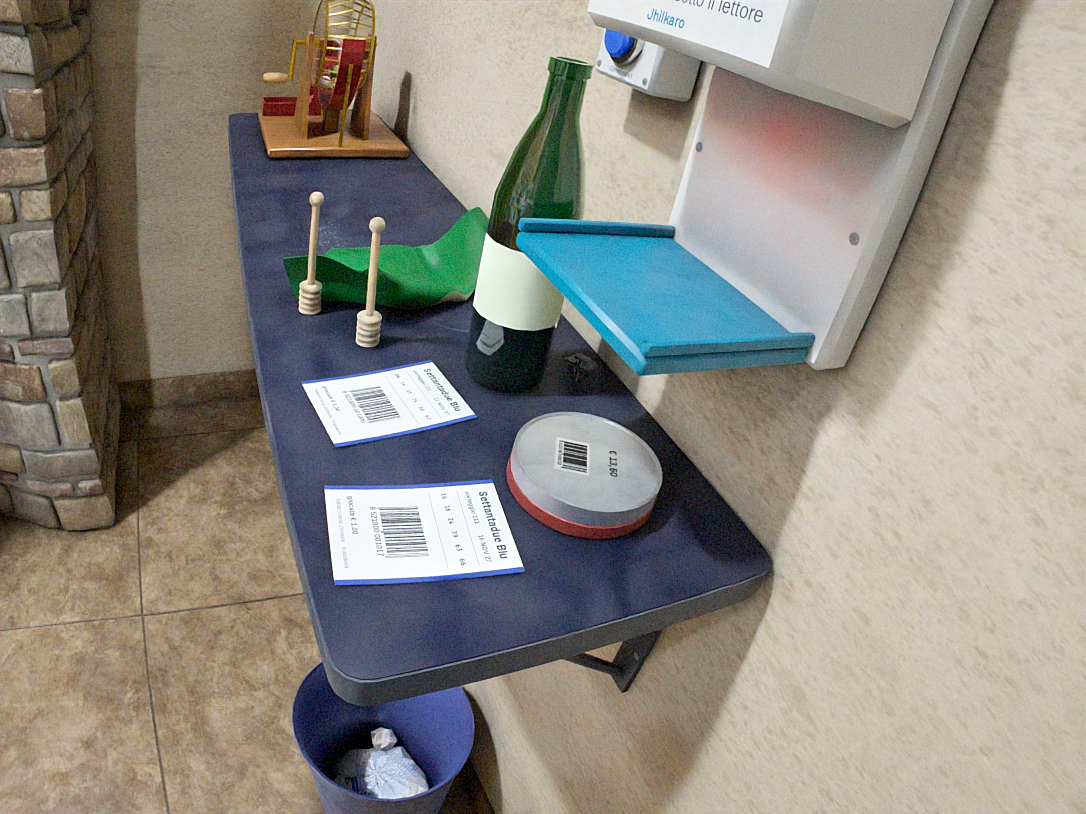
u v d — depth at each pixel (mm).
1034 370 271
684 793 561
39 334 1099
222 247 1660
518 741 909
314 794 1081
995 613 296
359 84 960
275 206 765
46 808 895
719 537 455
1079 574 253
